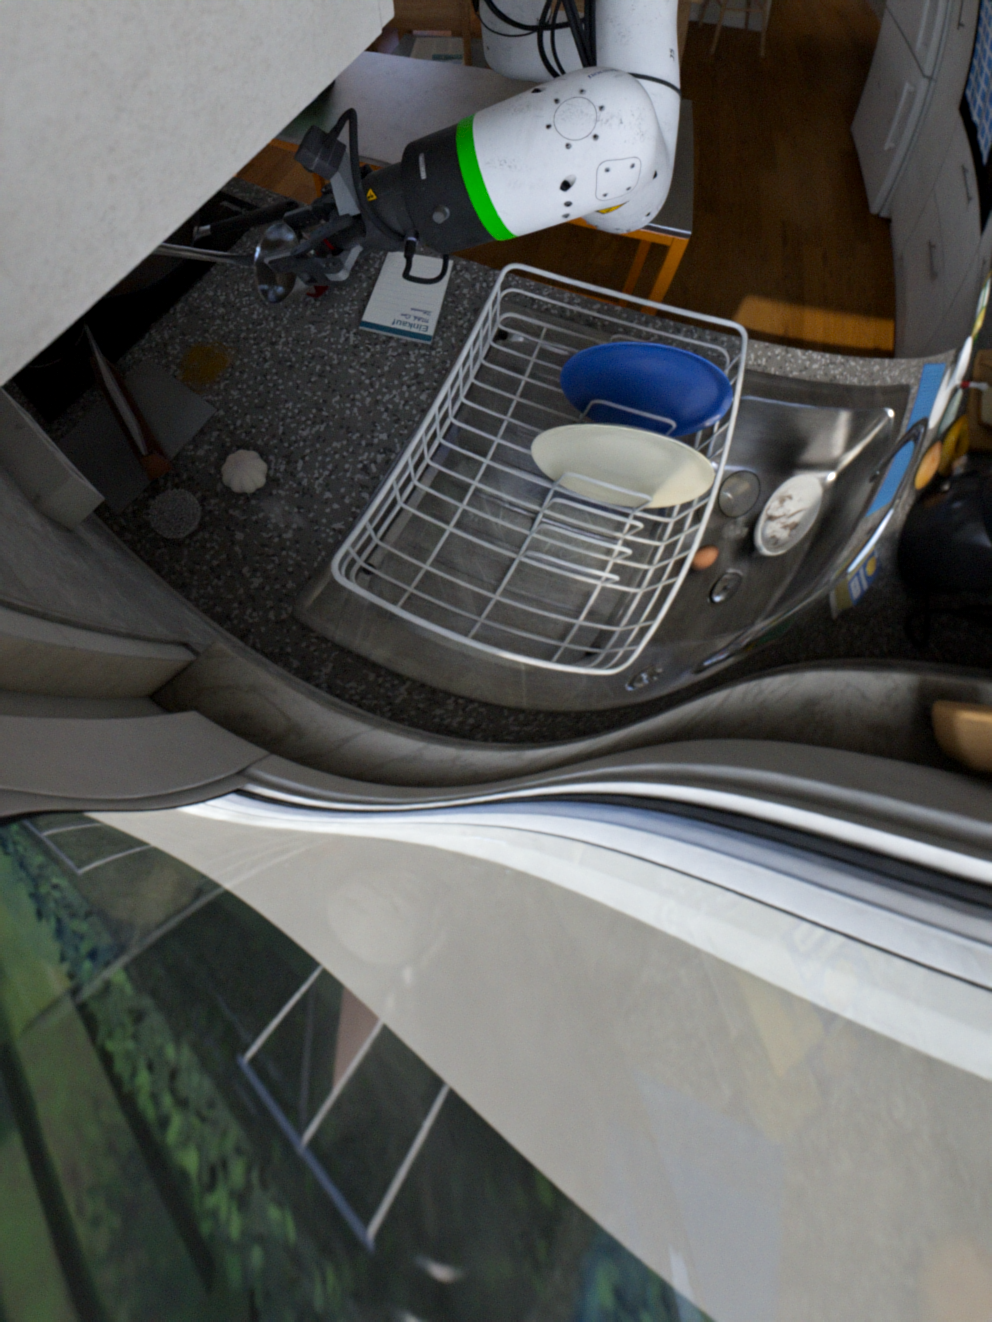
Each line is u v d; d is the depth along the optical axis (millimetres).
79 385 681
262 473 515
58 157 150
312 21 240
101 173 163
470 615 317
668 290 1379
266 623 367
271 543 453
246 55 209
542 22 532
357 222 445
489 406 545
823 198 1356
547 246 1706
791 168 1552
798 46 2159
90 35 153
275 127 231
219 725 169
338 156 434
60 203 152
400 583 371
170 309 793
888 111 1118
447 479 480
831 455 293
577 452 385
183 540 468
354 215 457
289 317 738
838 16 2238
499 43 832
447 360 615
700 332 514
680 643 202
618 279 1490
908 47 978
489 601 338
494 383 570
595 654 215
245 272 834
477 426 527
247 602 392
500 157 342
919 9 875
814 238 1248
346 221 447
